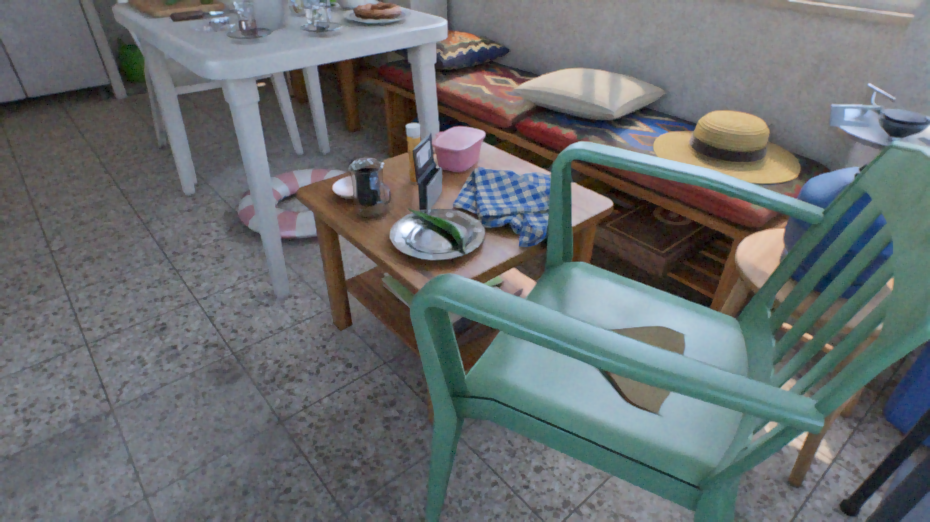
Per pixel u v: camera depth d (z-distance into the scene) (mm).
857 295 625
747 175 1366
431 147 1233
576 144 1005
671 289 1697
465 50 2098
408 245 1082
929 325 433
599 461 750
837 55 1400
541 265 1803
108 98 3184
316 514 1087
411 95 2163
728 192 881
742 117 1435
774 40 1499
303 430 1254
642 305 985
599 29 1910
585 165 1608
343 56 1389
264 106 3093
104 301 1641
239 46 1334
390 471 1167
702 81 1697
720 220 1345
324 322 1565
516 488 1135
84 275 1750
